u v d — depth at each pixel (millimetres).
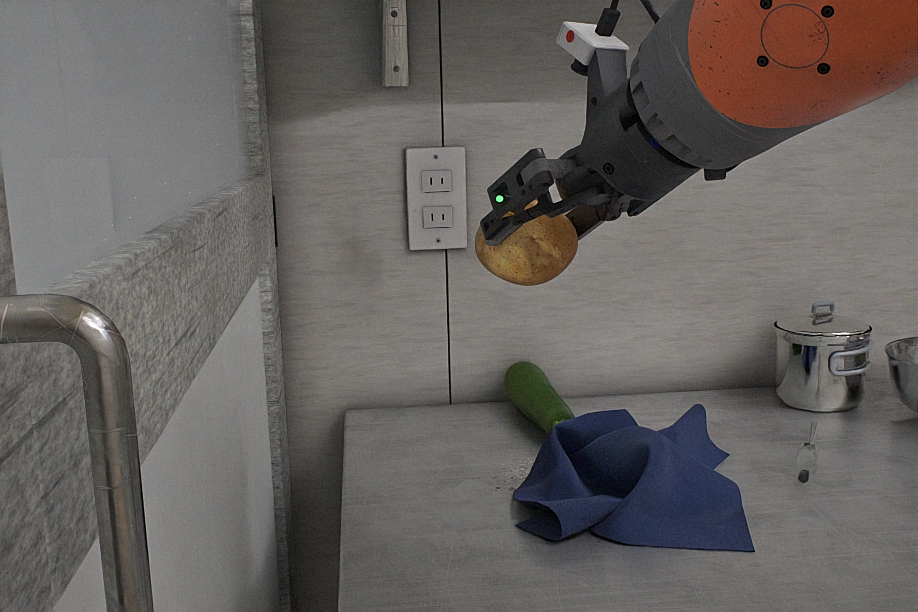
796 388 1117
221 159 804
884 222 1212
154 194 533
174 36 616
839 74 484
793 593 703
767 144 562
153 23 552
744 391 1206
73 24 392
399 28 1103
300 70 1108
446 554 781
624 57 666
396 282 1166
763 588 711
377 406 1193
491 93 1134
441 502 886
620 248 1185
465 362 1194
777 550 772
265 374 1065
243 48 998
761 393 1195
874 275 1224
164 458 523
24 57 332
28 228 328
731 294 1210
